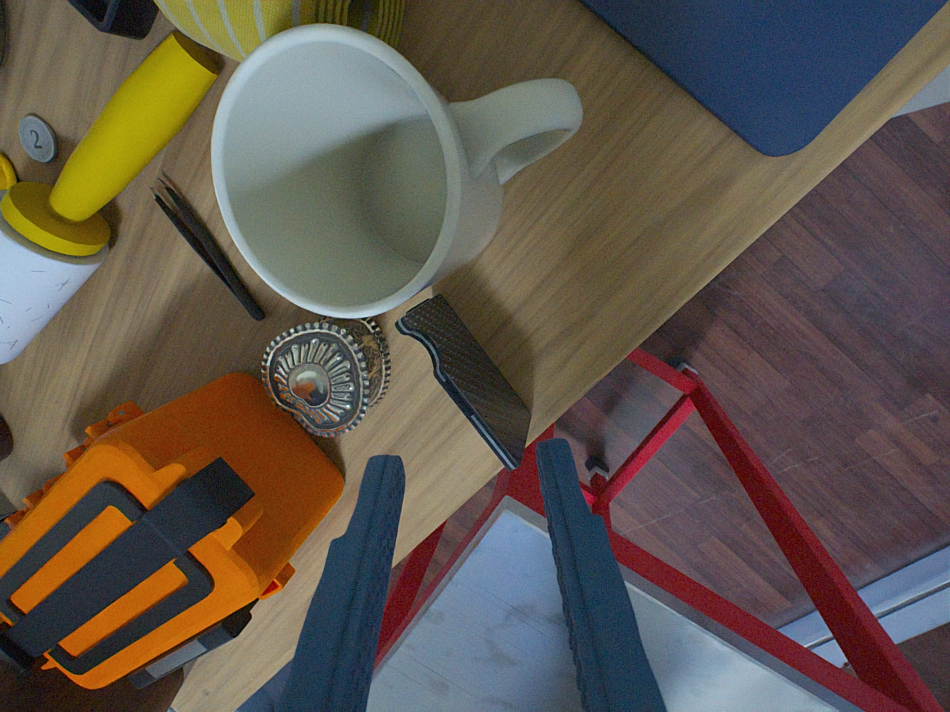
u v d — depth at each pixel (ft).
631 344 0.703
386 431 0.863
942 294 3.069
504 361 0.759
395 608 1.866
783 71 0.534
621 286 0.676
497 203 0.592
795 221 3.107
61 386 1.015
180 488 0.598
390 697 1.183
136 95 0.641
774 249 3.193
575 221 0.658
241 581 0.658
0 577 0.802
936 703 1.100
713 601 0.996
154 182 0.785
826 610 1.381
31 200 0.715
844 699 0.929
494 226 0.626
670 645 0.919
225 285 0.827
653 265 0.656
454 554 1.125
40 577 0.773
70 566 0.741
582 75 0.593
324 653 0.307
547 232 0.672
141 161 0.709
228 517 0.614
